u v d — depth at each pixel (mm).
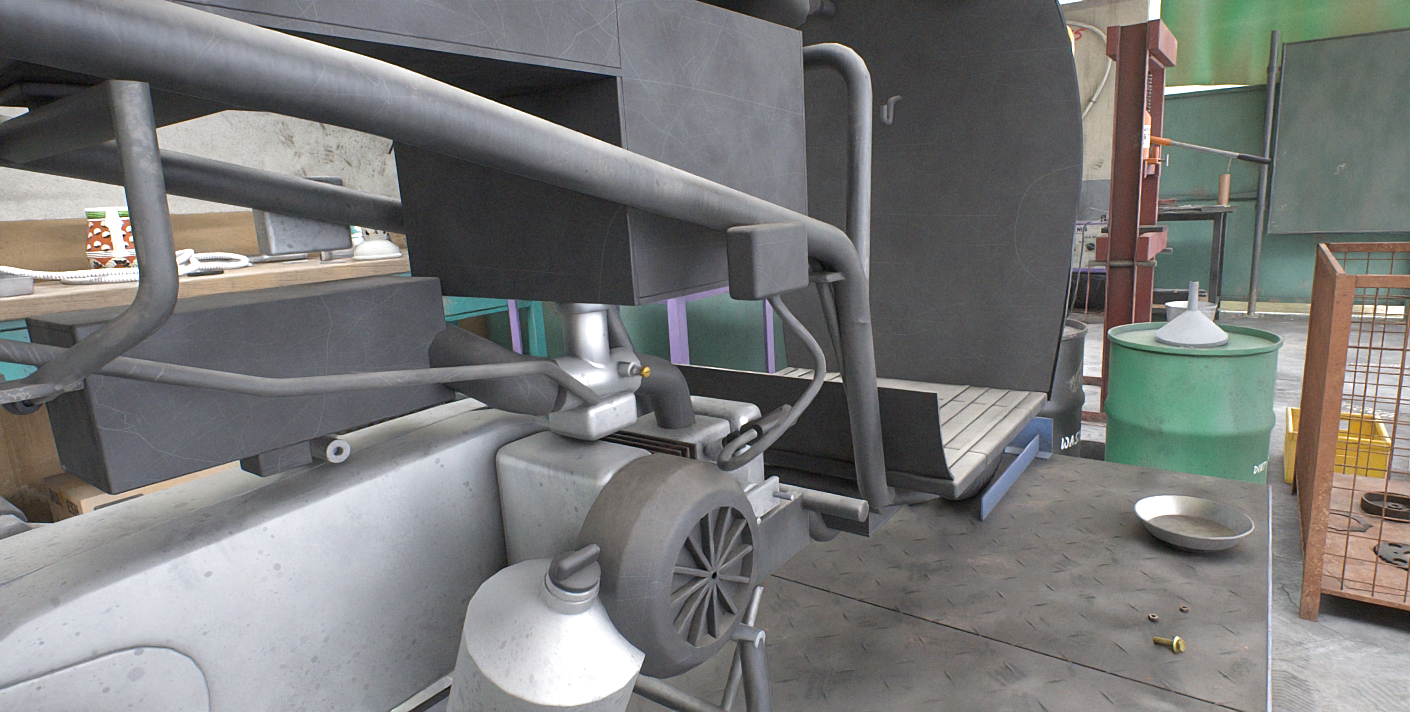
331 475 481
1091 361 3990
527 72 384
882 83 1004
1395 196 4452
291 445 449
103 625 374
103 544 408
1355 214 4573
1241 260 5069
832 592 1033
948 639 910
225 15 256
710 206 409
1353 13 4564
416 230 545
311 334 449
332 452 490
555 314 2666
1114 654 864
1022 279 954
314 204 522
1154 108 3135
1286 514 2109
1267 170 4774
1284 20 4746
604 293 446
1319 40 4508
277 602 441
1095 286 5574
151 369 284
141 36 209
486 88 427
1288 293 4956
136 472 383
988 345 988
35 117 336
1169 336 1781
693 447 583
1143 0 5059
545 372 466
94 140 319
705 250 485
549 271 471
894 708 794
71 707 362
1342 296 1473
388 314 488
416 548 513
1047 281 941
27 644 351
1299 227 4741
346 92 247
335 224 561
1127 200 2805
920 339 1040
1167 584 1006
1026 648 885
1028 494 1315
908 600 1001
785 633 941
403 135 269
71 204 1877
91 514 451
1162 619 927
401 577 506
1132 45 2700
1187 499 1179
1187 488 1308
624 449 529
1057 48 883
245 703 431
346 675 479
